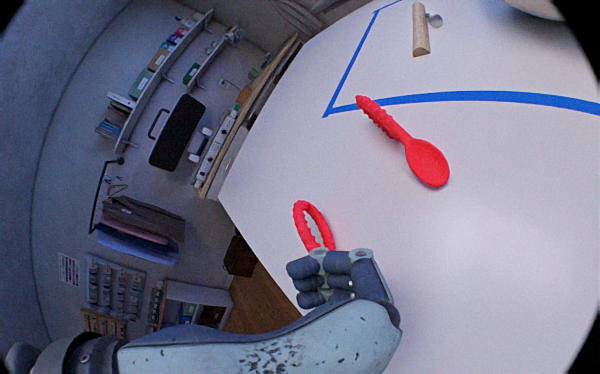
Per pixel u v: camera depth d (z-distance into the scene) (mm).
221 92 1537
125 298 1392
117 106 957
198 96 1439
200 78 1395
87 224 1102
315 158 273
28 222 638
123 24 788
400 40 202
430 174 121
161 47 980
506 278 57
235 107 1409
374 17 291
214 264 1914
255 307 1502
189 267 1764
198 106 1241
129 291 1416
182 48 1166
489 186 85
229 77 1529
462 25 107
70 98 758
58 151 812
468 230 91
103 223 857
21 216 533
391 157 168
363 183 187
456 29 116
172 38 1040
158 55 997
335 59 357
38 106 467
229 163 1184
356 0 704
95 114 963
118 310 1254
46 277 786
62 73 560
